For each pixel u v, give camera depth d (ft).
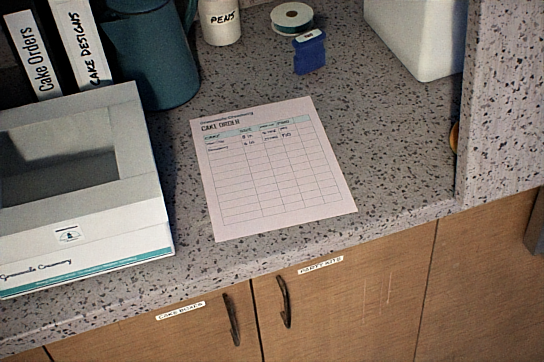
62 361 3.334
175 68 3.778
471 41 2.695
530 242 3.806
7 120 3.302
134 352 3.482
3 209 2.902
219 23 4.169
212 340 3.643
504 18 2.620
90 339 3.283
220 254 3.184
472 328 4.594
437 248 3.733
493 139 2.994
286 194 3.404
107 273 3.158
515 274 4.248
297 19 4.318
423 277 3.904
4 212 2.889
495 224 3.755
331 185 3.422
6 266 2.944
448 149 3.537
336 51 4.179
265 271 3.223
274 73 4.077
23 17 3.209
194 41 4.363
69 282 3.135
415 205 3.297
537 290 4.510
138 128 3.191
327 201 3.352
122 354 3.460
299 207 3.339
